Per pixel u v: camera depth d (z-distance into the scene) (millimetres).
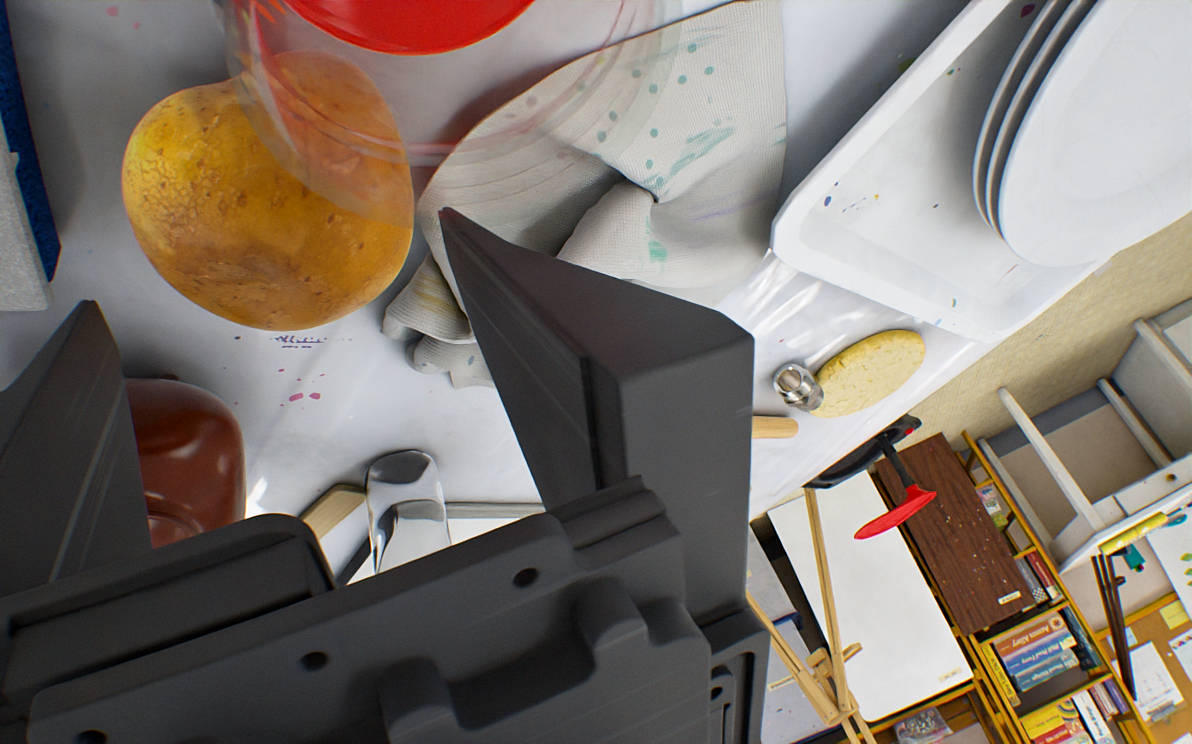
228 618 59
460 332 258
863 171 294
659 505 74
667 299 99
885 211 321
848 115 272
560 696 65
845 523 2839
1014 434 3155
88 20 162
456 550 62
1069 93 244
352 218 170
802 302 369
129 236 215
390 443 354
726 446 95
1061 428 3098
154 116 155
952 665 2515
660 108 236
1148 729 2190
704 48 226
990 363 2457
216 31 176
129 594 61
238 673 55
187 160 150
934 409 2632
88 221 206
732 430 94
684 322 93
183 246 159
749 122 256
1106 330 2606
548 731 67
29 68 165
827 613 2280
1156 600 2621
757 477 552
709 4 216
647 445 89
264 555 65
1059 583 2541
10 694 52
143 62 175
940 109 278
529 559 63
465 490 418
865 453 2343
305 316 193
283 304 184
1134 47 252
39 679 53
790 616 2684
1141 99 280
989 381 2595
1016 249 316
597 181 258
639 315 95
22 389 94
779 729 2505
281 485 353
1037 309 423
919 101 271
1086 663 2463
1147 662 2509
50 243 190
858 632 2658
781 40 233
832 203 305
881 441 2187
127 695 51
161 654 54
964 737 2624
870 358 428
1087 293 2266
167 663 53
